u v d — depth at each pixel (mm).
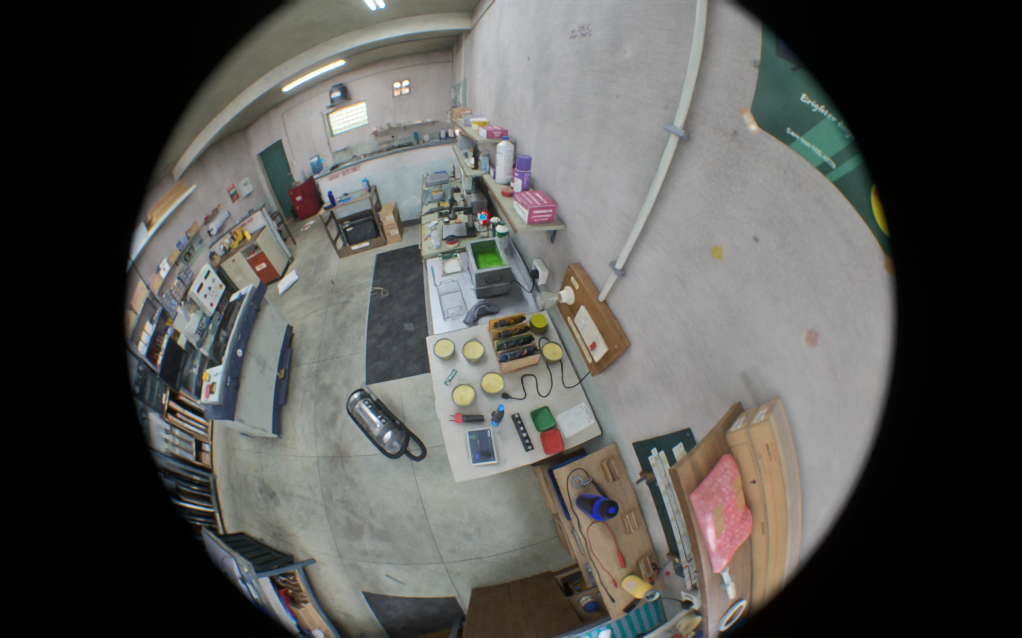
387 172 2139
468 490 1194
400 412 1472
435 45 1629
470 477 657
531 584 688
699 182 257
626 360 600
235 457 698
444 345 925
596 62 301
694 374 363
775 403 151
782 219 129
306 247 2631
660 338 457
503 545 956
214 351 616
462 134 2358
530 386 884
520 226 727
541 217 731
